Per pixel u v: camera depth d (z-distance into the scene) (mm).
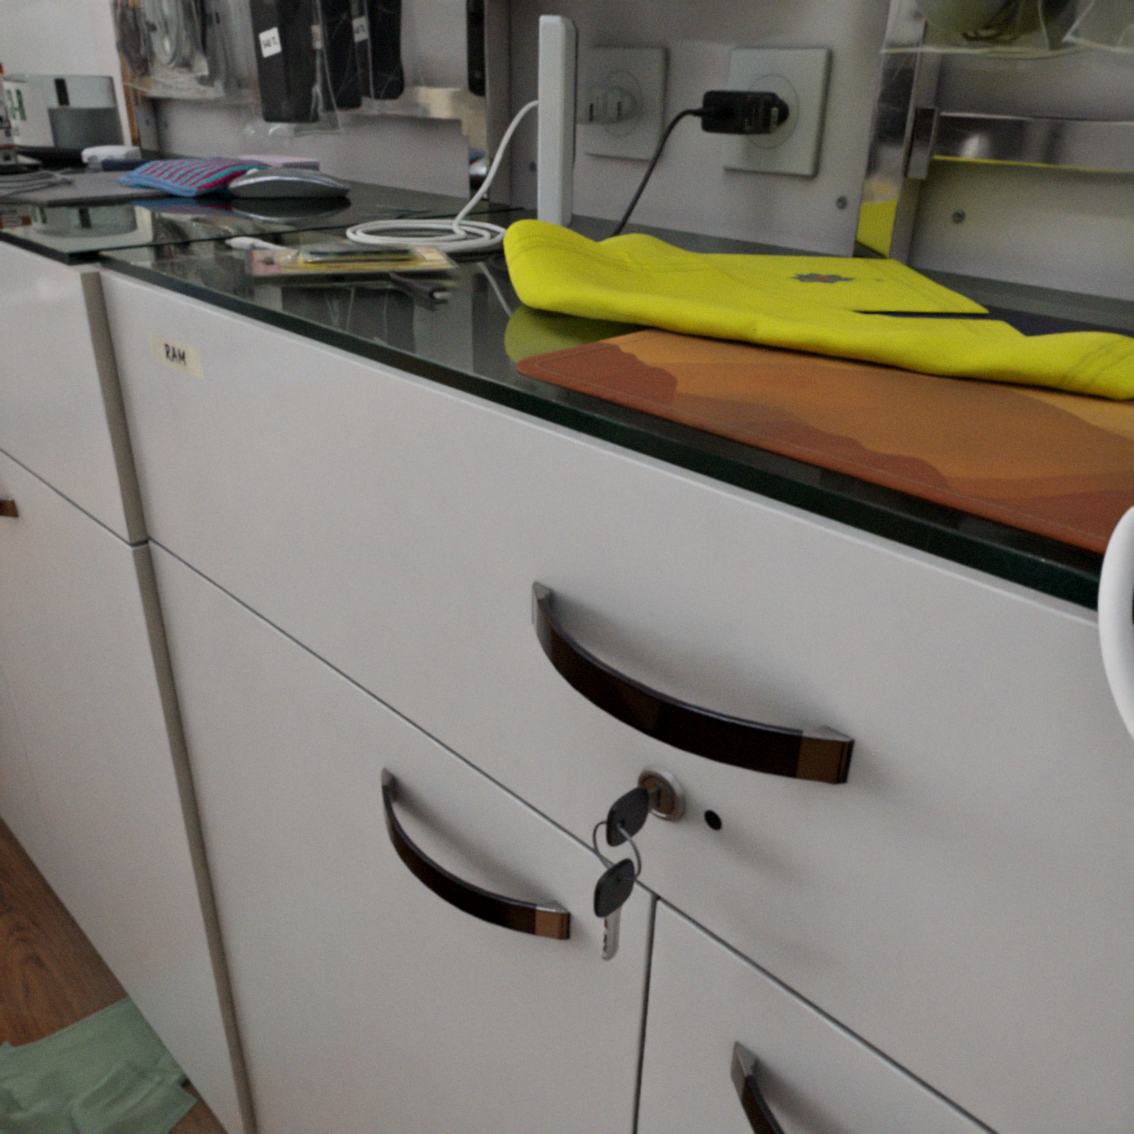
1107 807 273
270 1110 990
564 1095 545
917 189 680
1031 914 300
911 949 338
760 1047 412
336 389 491
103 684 907
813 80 705
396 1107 735
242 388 562
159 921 1028
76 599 885
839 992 369
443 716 514
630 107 816
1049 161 602
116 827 1037
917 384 406
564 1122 555
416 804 565
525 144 932
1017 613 275
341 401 491
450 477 445
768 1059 410
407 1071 698
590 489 382
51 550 895
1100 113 594
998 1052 325
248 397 560
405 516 481
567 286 497
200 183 919
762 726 333
